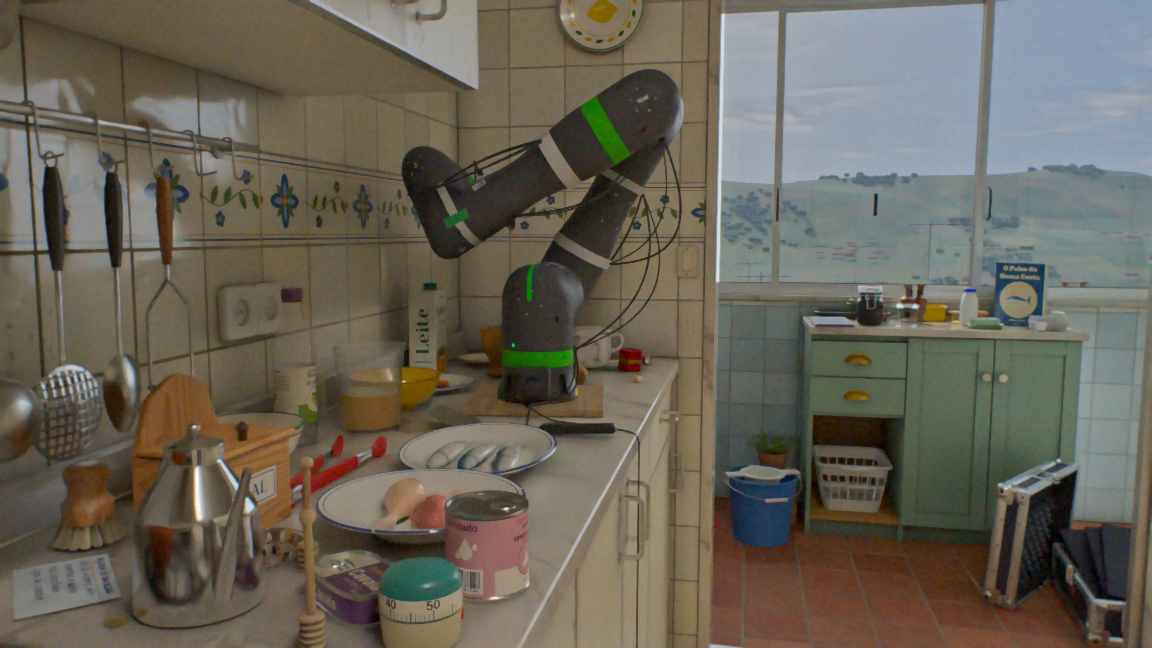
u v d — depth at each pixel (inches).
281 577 31.69
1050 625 105.88
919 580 119.49
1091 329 140.76
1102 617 99.47
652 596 74.06
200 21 36.53
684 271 86.26
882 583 118.43
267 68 47.00
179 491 27.80
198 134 47.88
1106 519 143.26
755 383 152.67
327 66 46.39
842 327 131.23
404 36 42.67
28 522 36.02
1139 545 88.51
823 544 133.21
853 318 142.94
